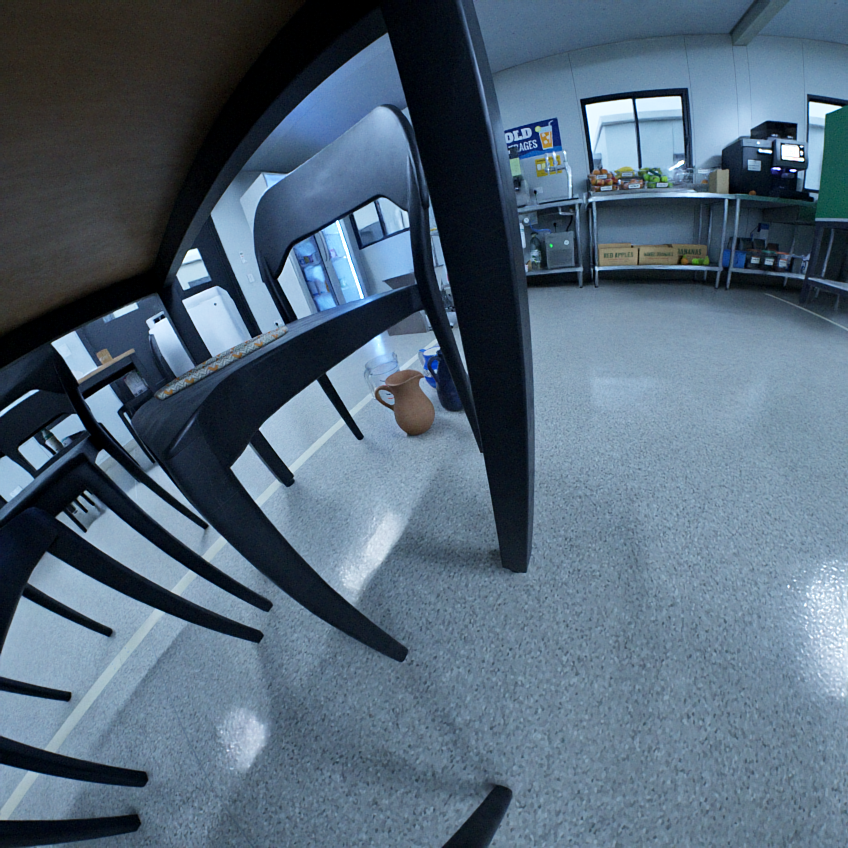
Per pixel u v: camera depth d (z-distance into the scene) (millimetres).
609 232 2299
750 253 1458
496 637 320
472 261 137
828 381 468
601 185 1692
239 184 2181
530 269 2658
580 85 1420
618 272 2519
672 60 887
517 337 156
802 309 1010
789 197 895
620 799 108
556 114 1713
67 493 154
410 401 738
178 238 246
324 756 194
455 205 120
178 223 227
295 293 2864
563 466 573
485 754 190
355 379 1404
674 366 802
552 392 844
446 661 304
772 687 124
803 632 146
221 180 173
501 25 957
